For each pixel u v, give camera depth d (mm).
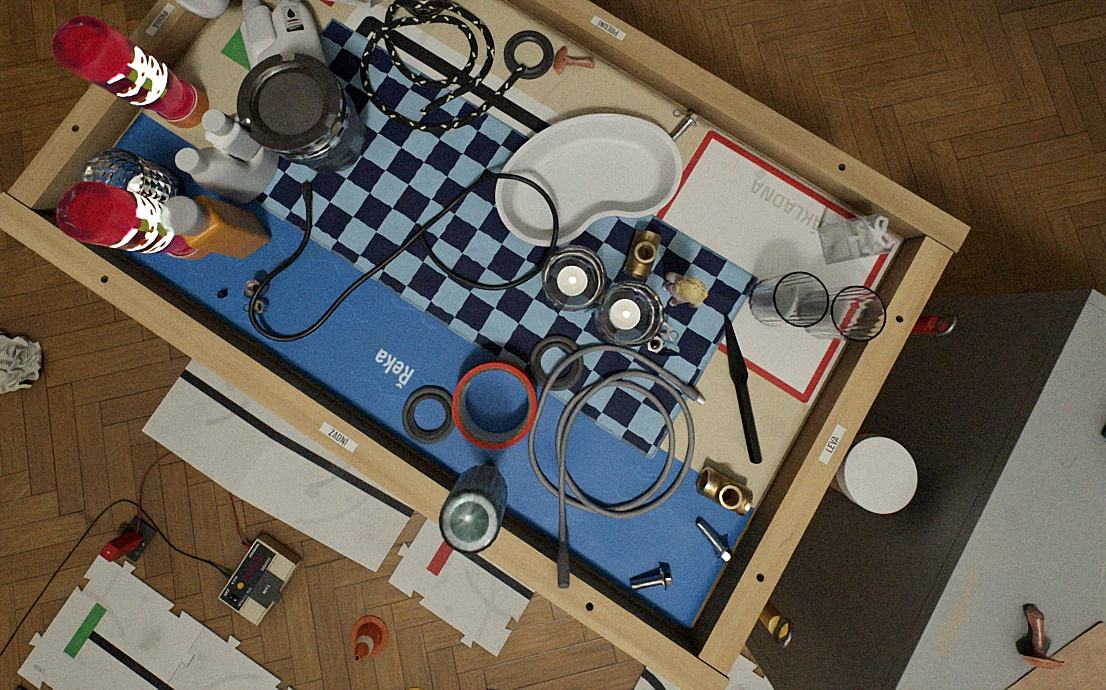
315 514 1338
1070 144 1527
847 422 722
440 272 784
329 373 763
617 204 796
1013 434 710
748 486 750
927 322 840
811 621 842
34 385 1408
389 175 802
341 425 714
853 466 766
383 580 1357
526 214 794
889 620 720
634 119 773
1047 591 676
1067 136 1530
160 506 1373
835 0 1576
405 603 1350
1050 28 1572
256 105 678
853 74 1546
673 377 759
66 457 1386
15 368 1392
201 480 1382
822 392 770
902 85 1544
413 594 1353
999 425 737
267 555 1324
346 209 795
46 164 755
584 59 809
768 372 771
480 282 783
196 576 1353
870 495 761
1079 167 1518
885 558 783
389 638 1340
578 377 760
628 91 823
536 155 792
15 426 1394
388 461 709
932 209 762
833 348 776
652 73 791
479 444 703
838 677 742
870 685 692
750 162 810
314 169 783
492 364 716
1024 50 1562
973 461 742
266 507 1320
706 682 679
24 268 1447
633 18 1561
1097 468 696
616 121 778
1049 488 693
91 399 1405
